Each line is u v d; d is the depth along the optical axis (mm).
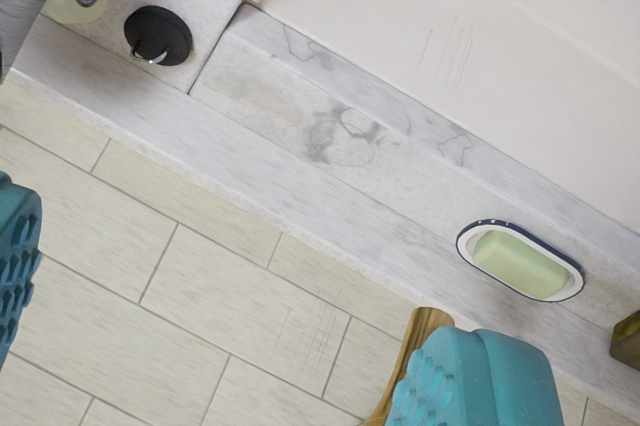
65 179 687
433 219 769
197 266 701
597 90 816
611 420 798
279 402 682
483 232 758
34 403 609
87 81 708
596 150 782
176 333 672
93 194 691
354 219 754
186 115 731
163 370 656
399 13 754
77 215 679
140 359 653
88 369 634
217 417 658
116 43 719
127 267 678
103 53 724
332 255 745
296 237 741
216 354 678
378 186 758
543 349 776
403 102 714
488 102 752
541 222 727
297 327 714
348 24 726
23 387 610
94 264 668
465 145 722
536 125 764
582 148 775
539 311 792
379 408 455
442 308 756
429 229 781
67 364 630
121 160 712
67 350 634
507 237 733
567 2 800
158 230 701
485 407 80
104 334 650
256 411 671
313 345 713
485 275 784
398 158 722
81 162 698
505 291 786
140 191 708
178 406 649
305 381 697
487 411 79
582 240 732
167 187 719
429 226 778
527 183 732
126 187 705
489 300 775
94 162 702
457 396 81
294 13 708
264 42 685
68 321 643
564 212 735
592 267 751
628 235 755
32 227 88
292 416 681
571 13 808
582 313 806
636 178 788
